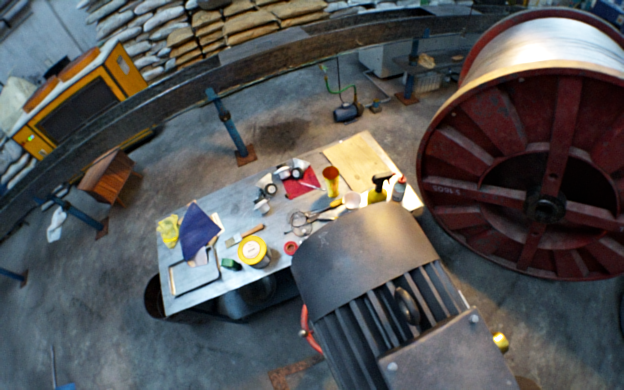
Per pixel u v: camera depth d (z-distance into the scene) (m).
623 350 1.166
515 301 1.572
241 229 1.108
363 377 0.249
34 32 1.923
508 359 1.384
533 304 1.536
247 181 1.237
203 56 3.003
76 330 1.688
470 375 0.166
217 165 2.464
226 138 2.652
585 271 1.163
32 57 2.189
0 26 1.393
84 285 1.924
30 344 1.582
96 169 2.001
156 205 2.305
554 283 1.578
